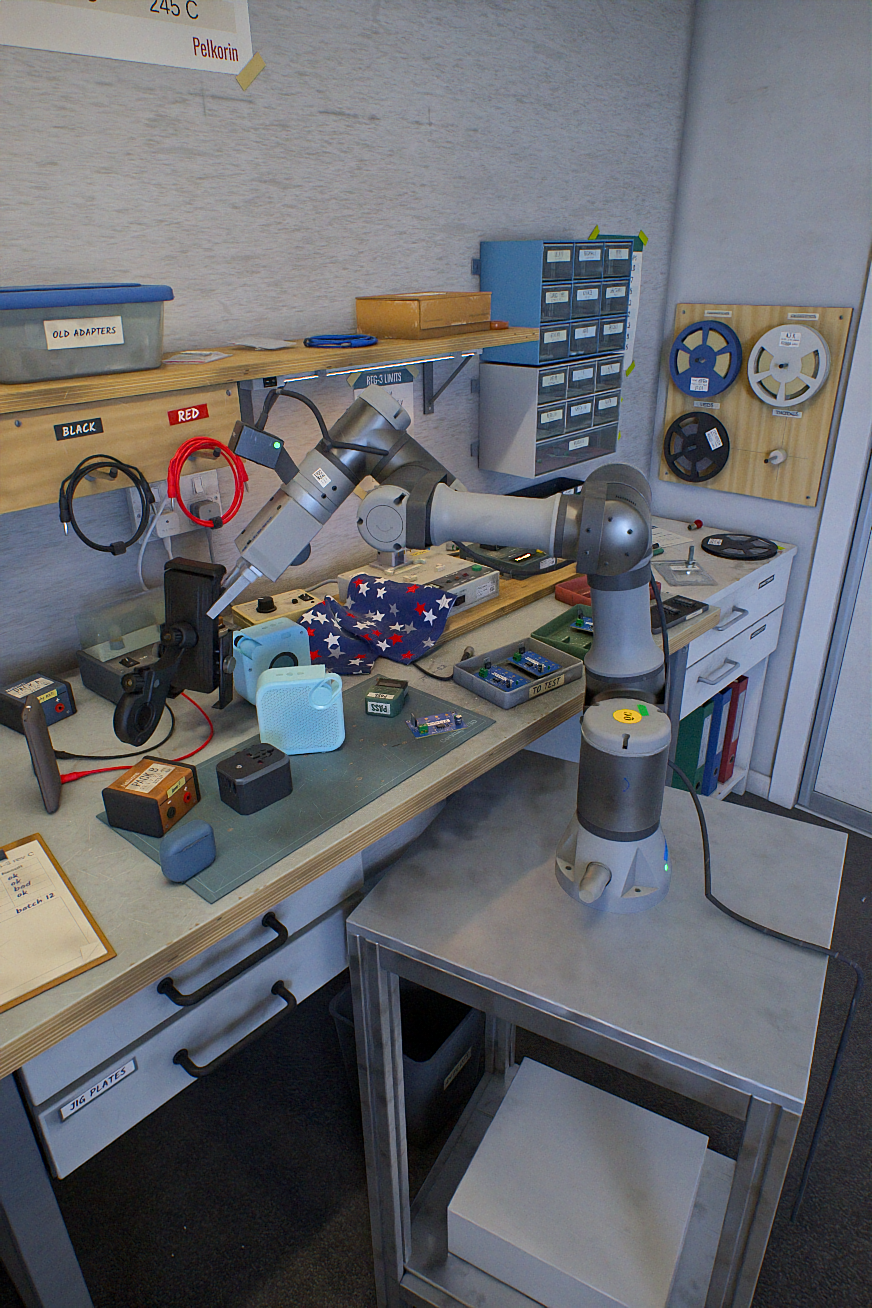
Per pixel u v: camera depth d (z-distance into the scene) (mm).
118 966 719
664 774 865
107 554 1249
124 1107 804
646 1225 1121
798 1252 1320
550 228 1740
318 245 1354
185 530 1314
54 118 1032
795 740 2268
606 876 878
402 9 1337
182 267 1203
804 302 1912
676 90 1908
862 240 1794
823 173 1803
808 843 995
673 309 2129
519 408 1669
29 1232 768
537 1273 1104
